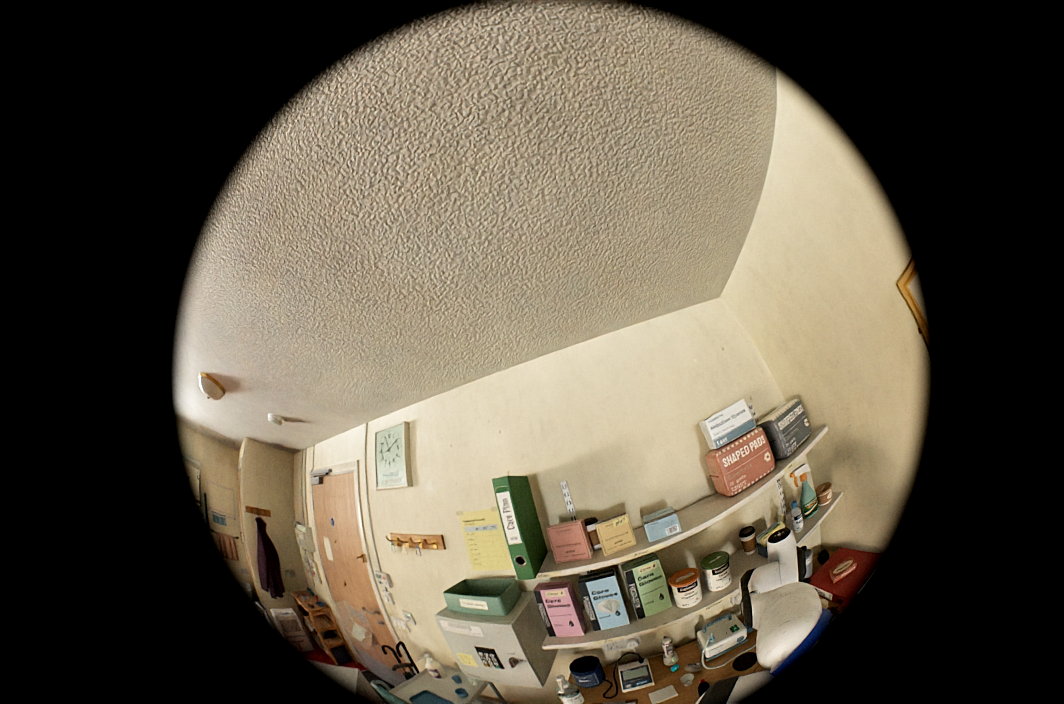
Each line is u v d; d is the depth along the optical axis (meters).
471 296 0.624
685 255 0.660
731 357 0.809
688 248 0.631
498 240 0.491
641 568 0.456
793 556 0.165
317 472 1.011
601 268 0.657
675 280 0.775
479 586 0.590
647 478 0.708
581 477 0.766
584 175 0.381
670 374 0.853
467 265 0.527
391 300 0.526
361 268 0.401
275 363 0.446
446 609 0.434
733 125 0.196
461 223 0.419
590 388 0.910
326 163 0.141
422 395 1.037
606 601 0.413
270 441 0.894
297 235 0.220
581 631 0.362
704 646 0.200
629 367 0.910
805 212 0.255
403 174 0.265
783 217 0.359
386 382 0.848
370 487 0.922
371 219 0.314
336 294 0.418
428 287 0.542
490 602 0.440
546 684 0.293
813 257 0.314
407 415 1.069
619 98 0.203
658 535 0.462
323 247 0.294
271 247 0.181
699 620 0.360
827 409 0.393
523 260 0.566
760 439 0.487
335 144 0.119
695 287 0.838
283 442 0.993
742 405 0.561
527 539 0.509
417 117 0.169
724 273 0.781
